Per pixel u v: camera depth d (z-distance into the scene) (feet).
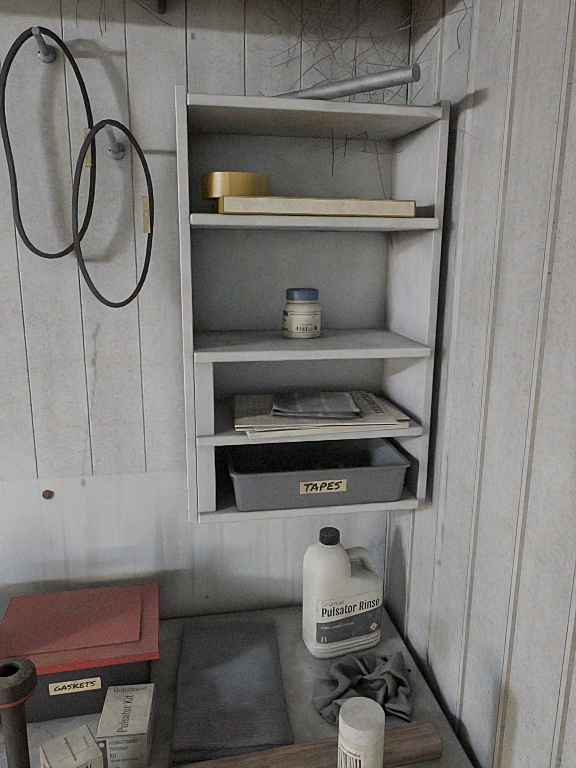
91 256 3.542
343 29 3.523
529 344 2.488
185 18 3.360
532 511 2.504
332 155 3.642
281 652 3.807
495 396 2.774
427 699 3.425
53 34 3.138
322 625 3.684
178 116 2.789
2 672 2.230
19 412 3.665
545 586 2.429
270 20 3.440
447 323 3.253
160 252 3.609
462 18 2.977
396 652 3.488
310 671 3.640
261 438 3.174
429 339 3.268
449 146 3.163
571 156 2.186
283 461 3.877
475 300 2.936
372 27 3.550
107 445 3.809
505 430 2.696
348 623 3.733
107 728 2.947
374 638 3.852
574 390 2.209
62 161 3.402
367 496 3.356
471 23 2.859
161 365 3.761
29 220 3.437
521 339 2.546
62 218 3.467
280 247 3.707
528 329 2.492
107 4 3.272
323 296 3.826
